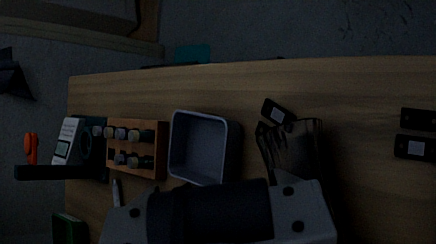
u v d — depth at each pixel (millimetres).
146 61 1851
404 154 327
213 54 1705
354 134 366
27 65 1391
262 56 1529
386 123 344
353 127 367
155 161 531
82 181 717
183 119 501
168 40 1914
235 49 1622
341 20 1302
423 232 312
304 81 406
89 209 698
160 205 190
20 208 1379
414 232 319
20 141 1381
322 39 1353
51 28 1459
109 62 1693
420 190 318
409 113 326
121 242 194
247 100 456
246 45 1584
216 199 188
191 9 1810
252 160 449
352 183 366
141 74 596
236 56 1618
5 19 1288
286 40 1455
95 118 676
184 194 194
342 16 1300
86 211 706
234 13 1632
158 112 564
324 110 389
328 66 387
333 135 382
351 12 1276
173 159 498
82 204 717
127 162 520
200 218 184
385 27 1191
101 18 1901
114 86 647
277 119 423
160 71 564
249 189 190
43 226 1461
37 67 1427
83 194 714
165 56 1924
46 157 1475
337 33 1313
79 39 1565
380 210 344
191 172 499
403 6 1145
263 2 1531
